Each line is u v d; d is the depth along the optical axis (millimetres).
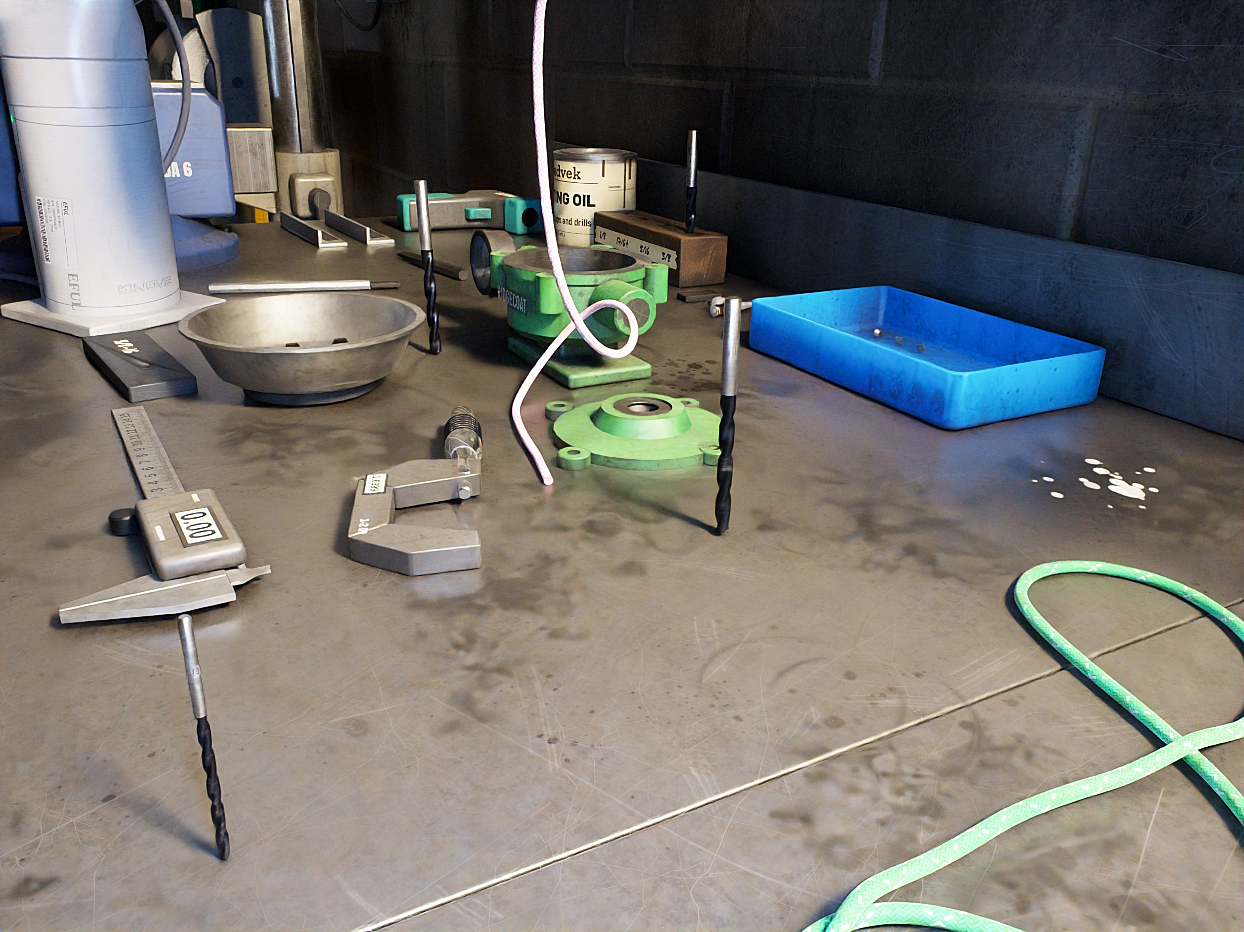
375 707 318
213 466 496
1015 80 692
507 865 258
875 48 802
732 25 954
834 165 862
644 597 388
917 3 755
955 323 716
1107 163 641
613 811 278
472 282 906
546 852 263
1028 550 434
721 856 263
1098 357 610
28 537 420
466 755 298
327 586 389
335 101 2237
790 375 666
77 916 239
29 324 732
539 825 272
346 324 655
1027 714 324
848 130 840
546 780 289
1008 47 692
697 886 253
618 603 383
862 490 490
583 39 1210
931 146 765
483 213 1159
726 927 242
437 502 464
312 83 1458
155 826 267
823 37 848
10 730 303
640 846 266
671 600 386
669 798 283
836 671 344
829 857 264
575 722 314
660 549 426
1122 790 291
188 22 2046
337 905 245
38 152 679
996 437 565
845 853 265
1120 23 619
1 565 397
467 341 722
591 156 1012
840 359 639
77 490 465
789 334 680
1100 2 628
